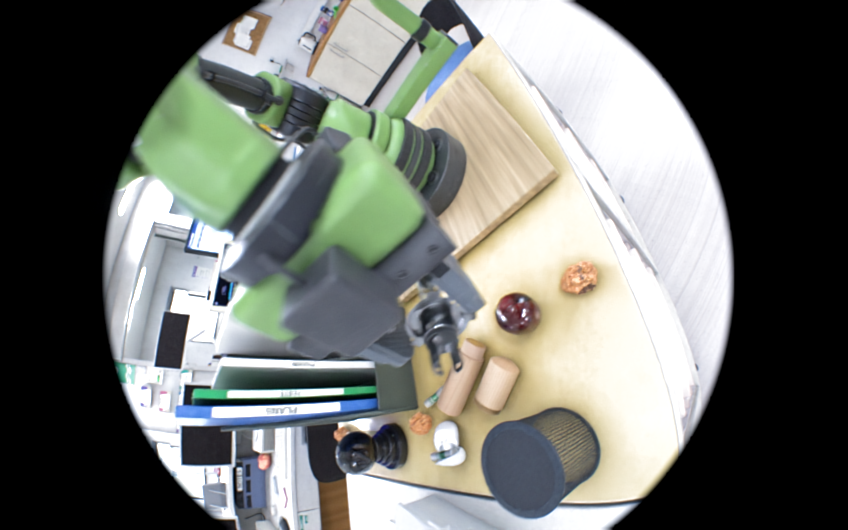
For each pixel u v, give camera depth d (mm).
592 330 301
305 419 446
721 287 743
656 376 242
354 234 102
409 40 2888
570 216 345
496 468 254
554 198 367
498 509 342
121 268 2897
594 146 1190
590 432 273
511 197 396
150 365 2767
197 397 307
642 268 538
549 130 389
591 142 1204
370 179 92
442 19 1094
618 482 241
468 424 407
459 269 152
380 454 479
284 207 86
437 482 428
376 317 102
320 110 375
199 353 5937
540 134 401
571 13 1347
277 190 95
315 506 1268
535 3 1585
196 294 6445
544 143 393
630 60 1066
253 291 108
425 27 340
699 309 796
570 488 221
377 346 159
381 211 99
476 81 505
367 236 104
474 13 2125
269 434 1493
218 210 89
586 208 330
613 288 291
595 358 292
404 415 524
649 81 995
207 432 1393
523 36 1639
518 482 234
